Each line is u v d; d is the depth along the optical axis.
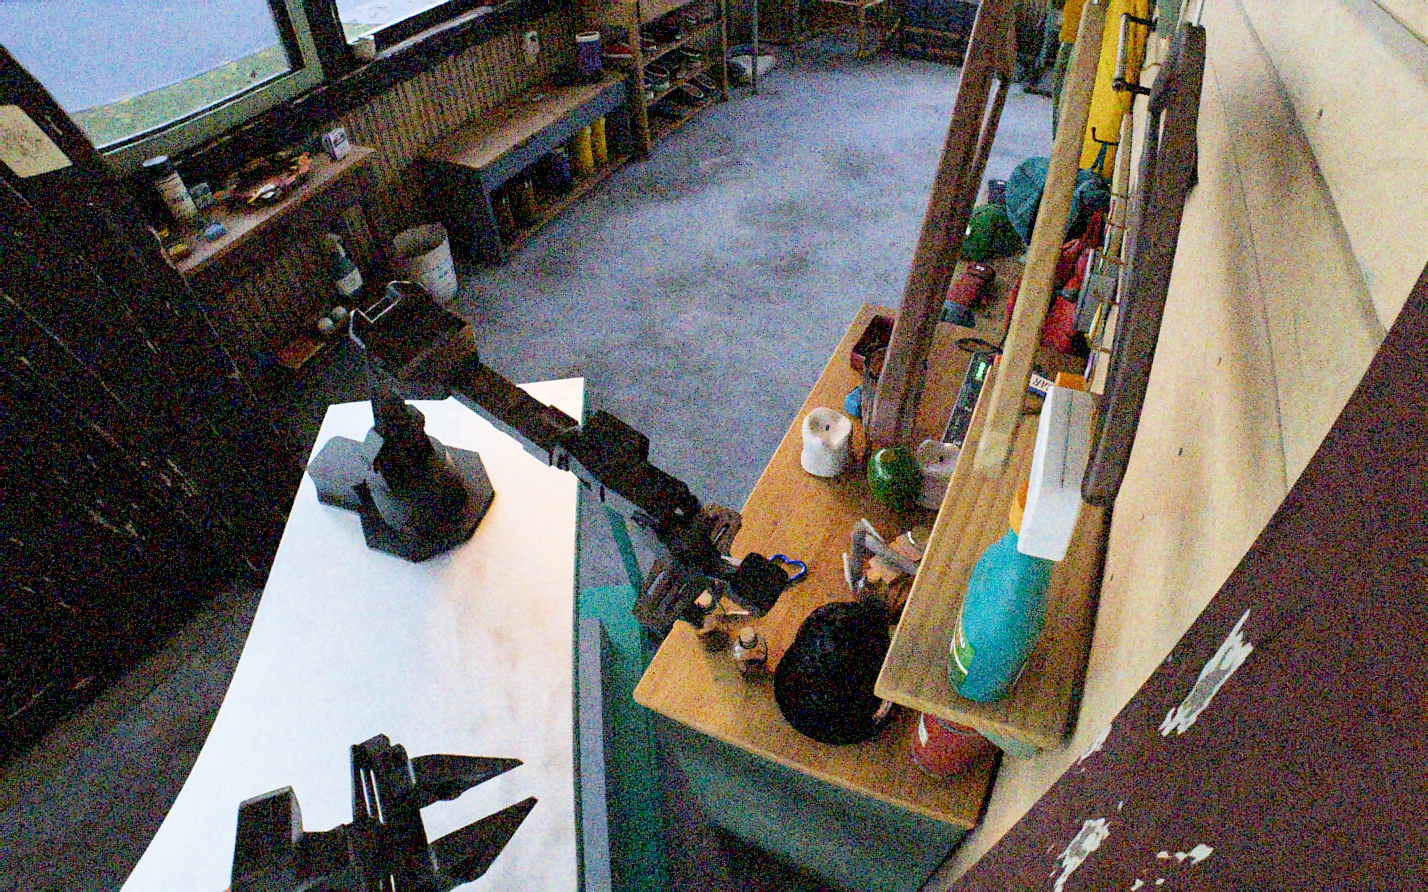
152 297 1.287
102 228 1.171
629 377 2.411
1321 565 0.128
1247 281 0.363
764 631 0.854
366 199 2.120
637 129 3.598
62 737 1.366
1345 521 0.123
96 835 1.243
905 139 3.867
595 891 1.003
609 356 2.486
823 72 4.617
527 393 0.677
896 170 3.586
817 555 0.941
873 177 3.520
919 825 0.775
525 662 0.807
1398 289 0.176
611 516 1.399
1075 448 0.350
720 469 2.131
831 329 2.635
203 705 1.429
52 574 1.306
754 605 0.650
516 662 0.806
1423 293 0.113
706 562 0.678
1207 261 0.455
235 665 1.511
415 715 0.736
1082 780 0.257
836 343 2.578
